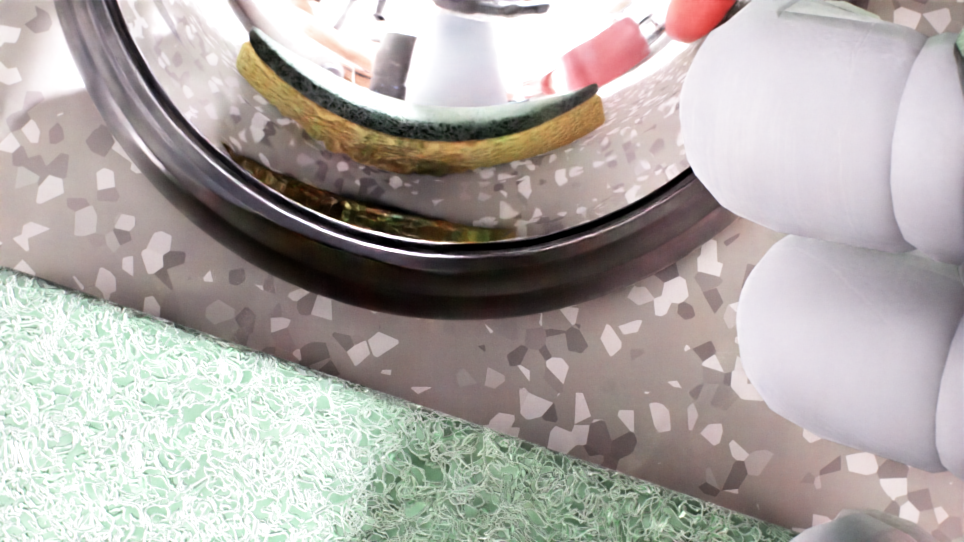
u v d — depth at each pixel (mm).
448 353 245
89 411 213
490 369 245
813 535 128
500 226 228
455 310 240
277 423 213
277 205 235
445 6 200
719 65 111
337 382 214
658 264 241
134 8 228
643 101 211
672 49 208
